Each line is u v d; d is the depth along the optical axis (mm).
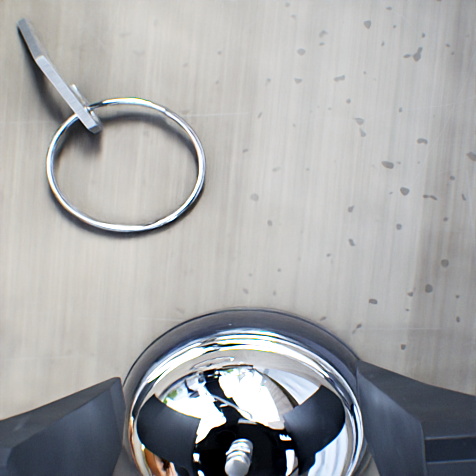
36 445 239
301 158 315
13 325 325
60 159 319
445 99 311
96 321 324
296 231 318
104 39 314
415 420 228
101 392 280
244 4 311
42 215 321
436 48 310
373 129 313
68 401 272
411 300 319
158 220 317
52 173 313
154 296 322
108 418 283
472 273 317
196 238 320
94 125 306
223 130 316
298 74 313
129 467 329
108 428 283
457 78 311
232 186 317
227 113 315
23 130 318
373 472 325
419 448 229
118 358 325
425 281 318
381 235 317
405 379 268
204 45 313
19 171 320
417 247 317
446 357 320
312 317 321
